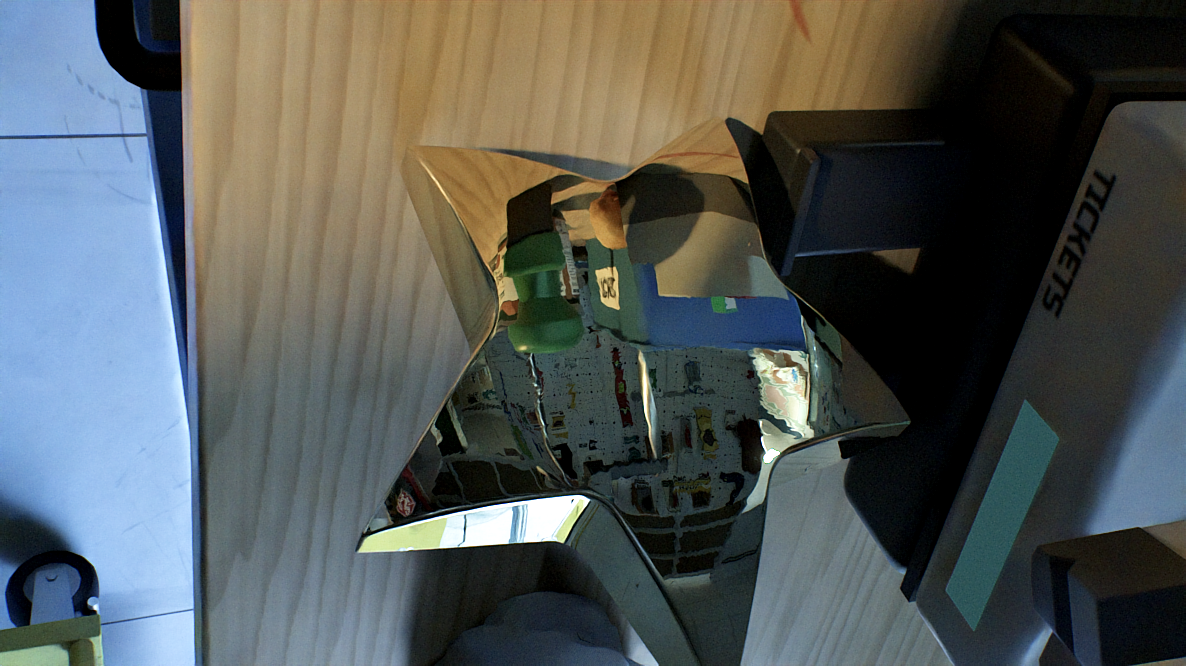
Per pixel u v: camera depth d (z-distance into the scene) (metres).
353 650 0.411
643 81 0.333
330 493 0.370
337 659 0.410
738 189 0.314
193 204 0.306
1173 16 0.395
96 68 1.144
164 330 1.319
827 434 0.293
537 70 0.319
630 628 0.460
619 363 0.281
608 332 0.283
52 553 1.409
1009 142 0.354
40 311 1.254
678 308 0.291
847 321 0.414
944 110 0.373
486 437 0.269
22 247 1.210
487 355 0.275
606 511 0.270
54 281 1.242
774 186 0.350
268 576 0.379
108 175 1.203
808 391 0.294
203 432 0.341
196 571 0.384
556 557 0.424
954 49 0.368
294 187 0.311
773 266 0.353
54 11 1.103
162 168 0.793
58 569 1.386
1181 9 0.394
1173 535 0.106
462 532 0.276
